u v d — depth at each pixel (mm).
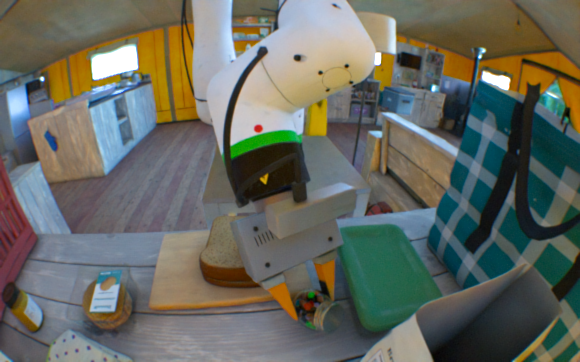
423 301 261
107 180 2297
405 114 3706
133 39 3116
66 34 2061
